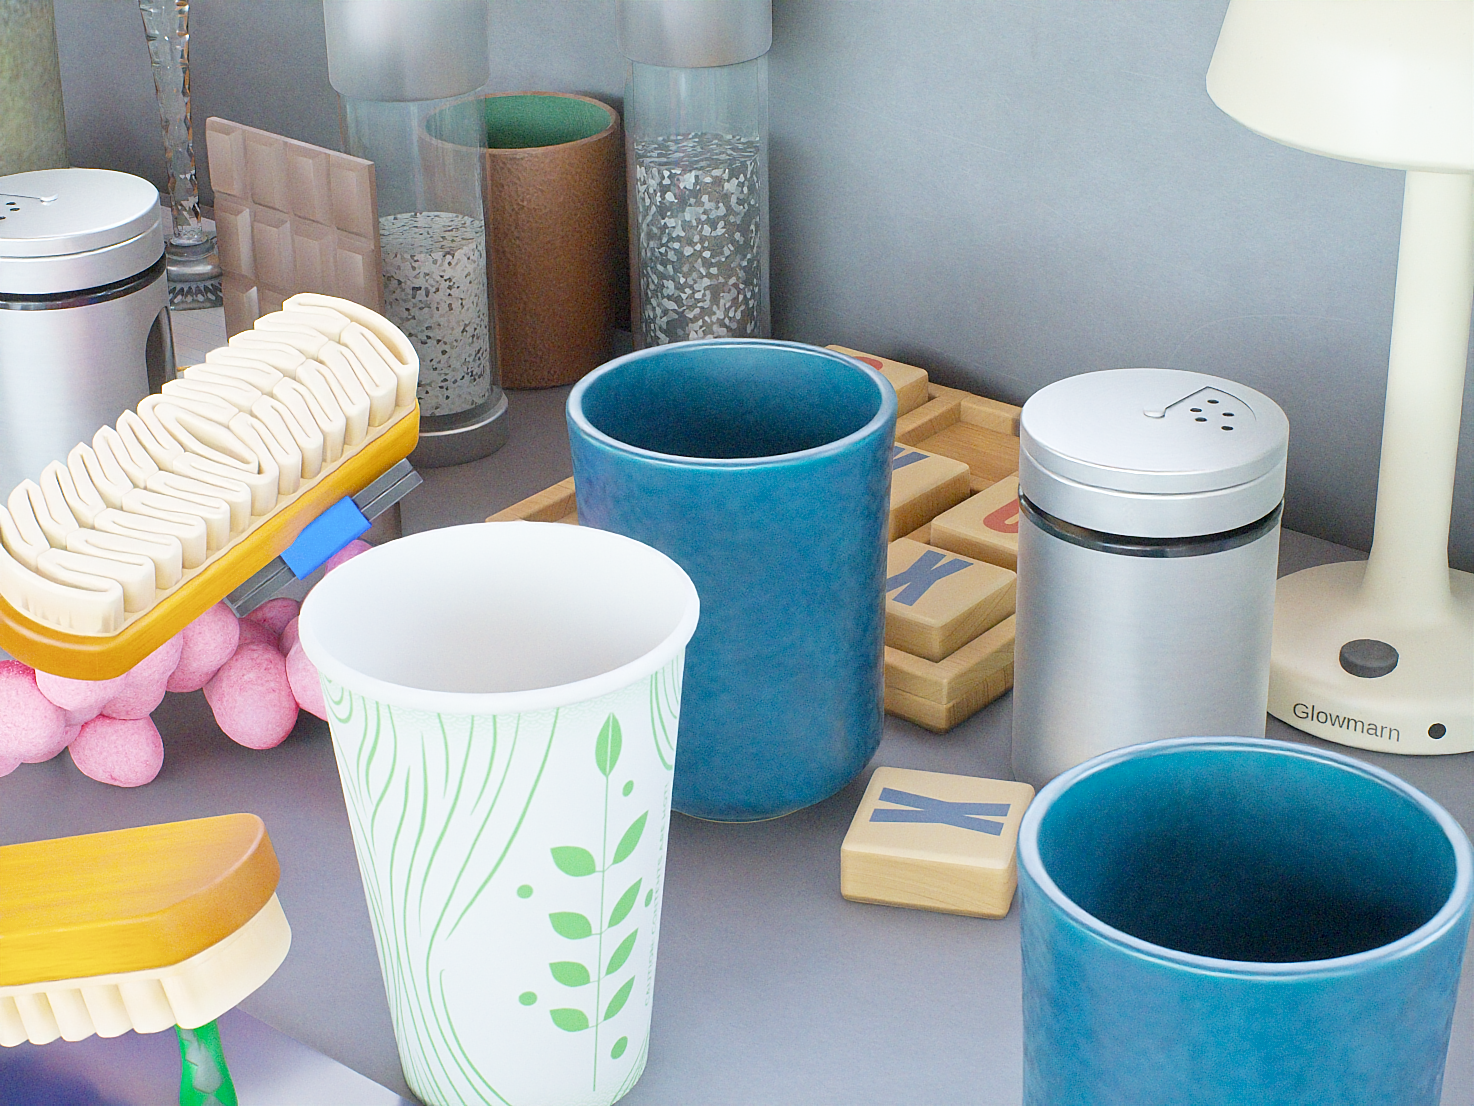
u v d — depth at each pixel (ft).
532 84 3.325
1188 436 2.181
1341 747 2.414
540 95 3.205
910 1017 2.071
